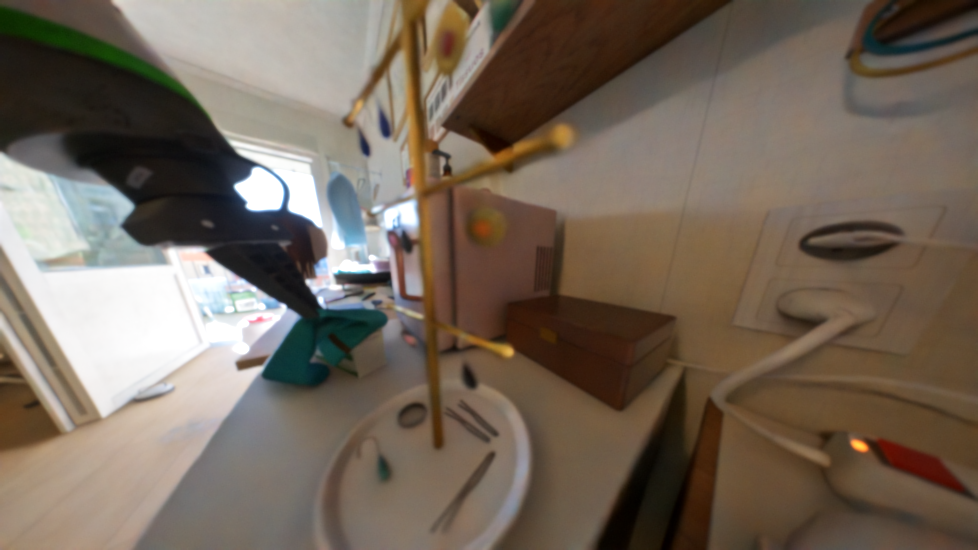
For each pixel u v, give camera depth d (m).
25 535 0.500
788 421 0.188
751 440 0.165
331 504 0.092
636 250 0.266
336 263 1.941
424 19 0.610
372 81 0.093
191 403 0.950
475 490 0.100
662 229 0.241
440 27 0.063
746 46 0.178
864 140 0.145
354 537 0.083
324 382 0.192
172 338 1.243
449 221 0.214
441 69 0.069
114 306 0.968
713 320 0.218
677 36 0.208
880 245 0.142
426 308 0.099
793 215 0.166
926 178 0.131
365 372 0.202
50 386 0.761
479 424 0.140
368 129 1.627
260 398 0.170
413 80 0.076
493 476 0.106
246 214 0.172
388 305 0.132
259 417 0.150
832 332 0.117
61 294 0.796
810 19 0.154
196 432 0.794
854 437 0.134
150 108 0.119
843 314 0.125
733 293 0.204
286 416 0.151
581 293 0.337
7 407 0.919
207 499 0.099
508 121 0.340
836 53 0.148
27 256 0.714
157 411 0.900
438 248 0.204
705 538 0.108
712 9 0.185
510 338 0.263
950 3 0.115
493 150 0.384
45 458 0.690
